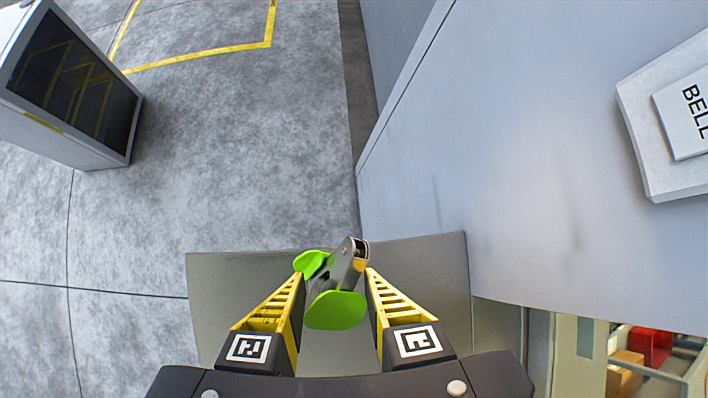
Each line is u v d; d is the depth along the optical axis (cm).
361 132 138.3
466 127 34.2
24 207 90.2
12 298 75.4
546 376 27.7
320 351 29.7
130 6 137.4
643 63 9.4
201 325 27.8
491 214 30.1
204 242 113.5
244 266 30.7
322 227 124.6
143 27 133.9
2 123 43.7
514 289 25.2
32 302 79.3
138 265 103.4
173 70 130.1
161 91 125.9
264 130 130.6
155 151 118.1
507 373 5.8
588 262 15.5
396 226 70.1
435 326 9.5
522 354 33.2
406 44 89.6
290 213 123.7
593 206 15.3
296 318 12.2
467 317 33.4
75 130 69.0
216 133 126.2
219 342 27.7
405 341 8.8
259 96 134.4
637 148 9.6
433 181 46.5
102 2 133.8
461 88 33.9
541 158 21.1
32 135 56.7
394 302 12.2
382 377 6.5
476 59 29.1
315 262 17.1
